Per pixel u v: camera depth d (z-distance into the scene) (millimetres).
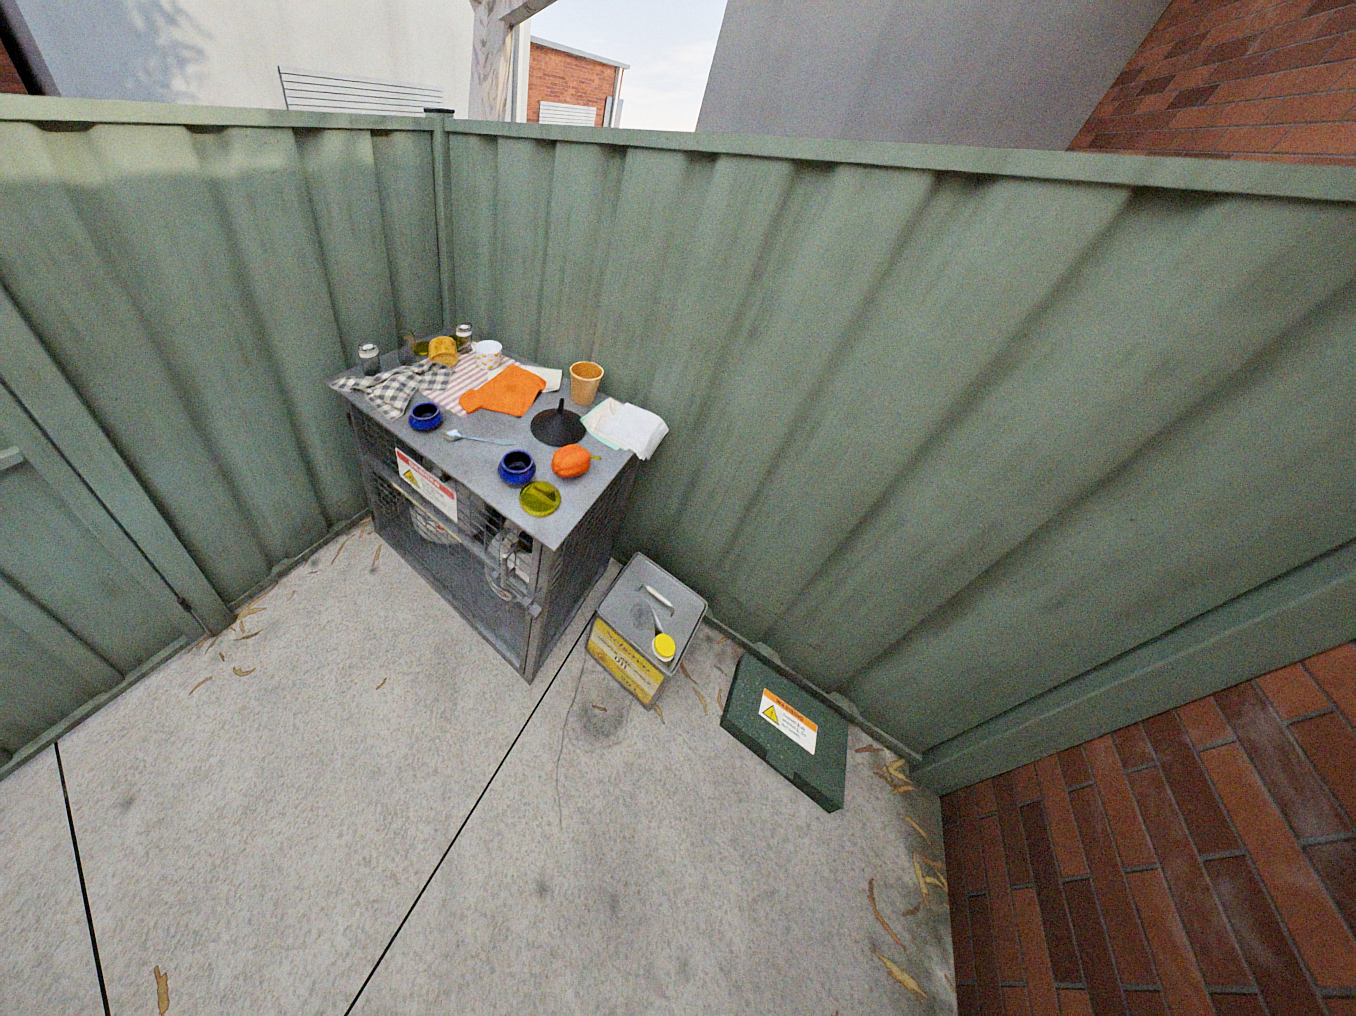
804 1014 762
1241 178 470
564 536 764
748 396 953
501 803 979
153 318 876
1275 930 494
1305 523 541
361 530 1603
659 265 977
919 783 1042
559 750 1067
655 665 1036
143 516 964
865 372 800
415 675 1195
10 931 798
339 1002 750
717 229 853
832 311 782
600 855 916
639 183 917
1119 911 628
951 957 823
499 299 1363
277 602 1354
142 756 1020
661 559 1392
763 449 982
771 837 952
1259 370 530
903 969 808
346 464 1451
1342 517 522
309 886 861
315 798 972
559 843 929
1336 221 451
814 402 889
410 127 1141
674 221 922
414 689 1166
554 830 945
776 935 835
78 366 795
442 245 1391
